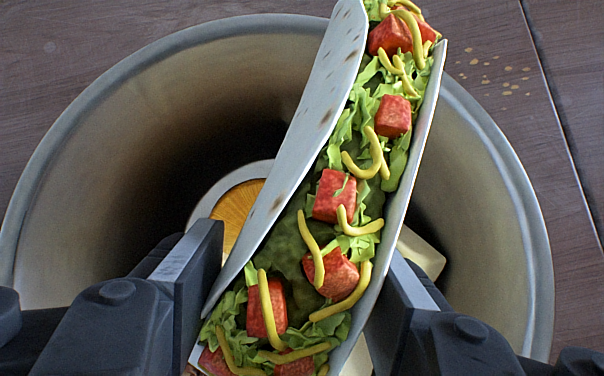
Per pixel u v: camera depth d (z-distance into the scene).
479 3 0.347
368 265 0.072
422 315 0.061
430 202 0.241
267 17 0.197
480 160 0.195
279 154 0.100
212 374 0.088
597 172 0.318
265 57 0.215
